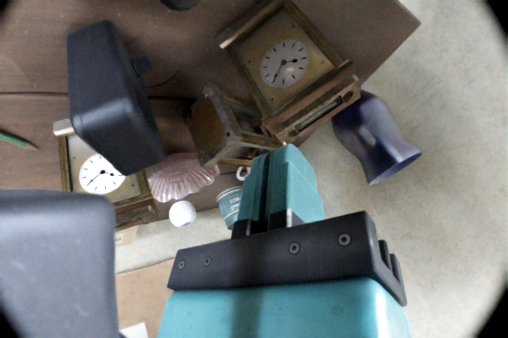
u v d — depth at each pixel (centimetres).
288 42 21.4
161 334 9.8
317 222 8.7
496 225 47.0
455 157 53.5
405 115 61.8
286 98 20.5
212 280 10.1
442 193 56.2
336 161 79.3
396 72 62.4
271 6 21.9
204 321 9.0
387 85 64.6
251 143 29.6
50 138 26.0
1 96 19.3
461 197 52.9
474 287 50.4
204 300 9.6
